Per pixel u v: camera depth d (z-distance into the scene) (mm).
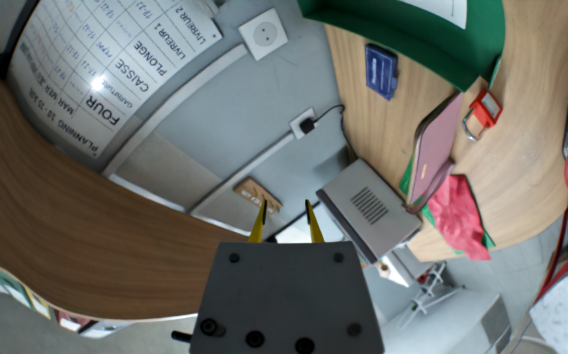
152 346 881
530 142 109
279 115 515
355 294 84
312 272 97
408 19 188
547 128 60
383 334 2547
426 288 2050
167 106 327
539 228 108
